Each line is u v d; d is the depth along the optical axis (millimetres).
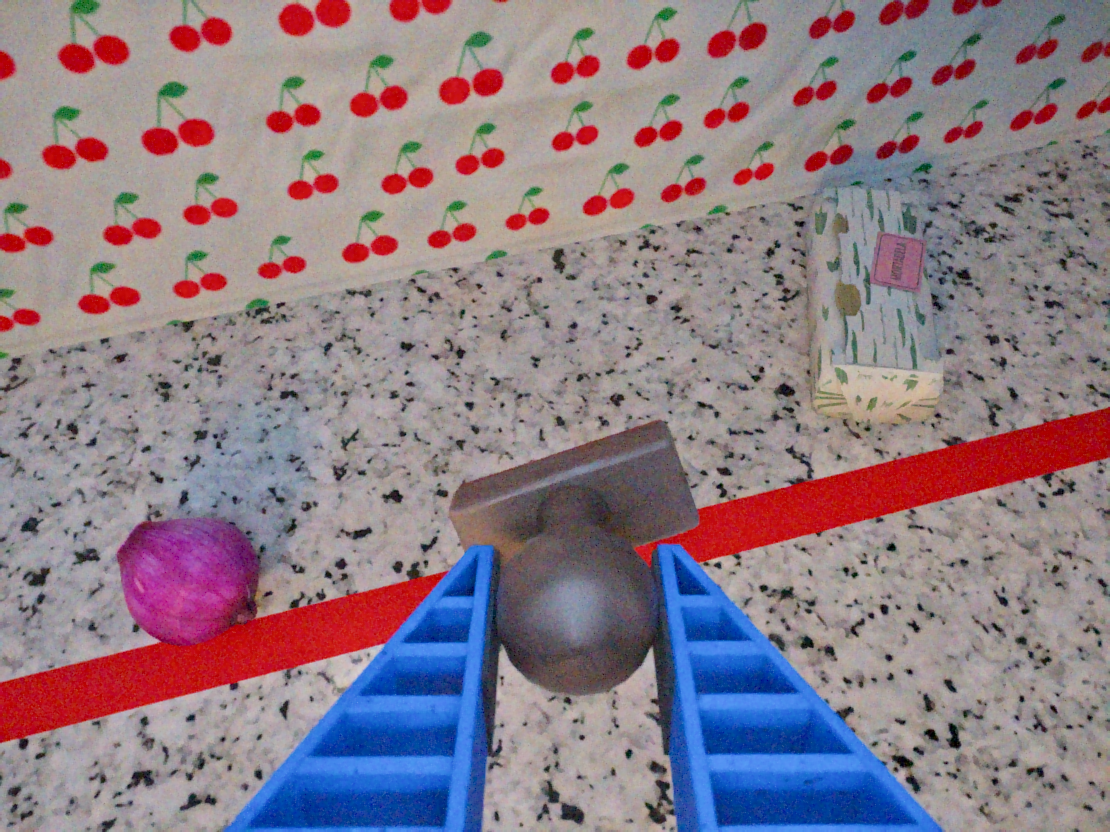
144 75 517
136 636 527
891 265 614
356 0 517
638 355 645
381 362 643
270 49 525
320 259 655
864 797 132
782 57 628
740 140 676
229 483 586
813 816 135
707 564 551
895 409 586
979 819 467
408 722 141
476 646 151
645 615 152
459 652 150
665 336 655
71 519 571
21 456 599
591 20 567
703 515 570
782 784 131
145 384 633
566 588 148
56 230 579
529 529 196
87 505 577
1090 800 472
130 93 523
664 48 597
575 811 470
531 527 196
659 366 639
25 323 628
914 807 124
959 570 548
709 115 650
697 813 124
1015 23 662
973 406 618
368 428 610
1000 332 656
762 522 567
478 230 675
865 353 572
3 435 608
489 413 617
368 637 525
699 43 601
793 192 735
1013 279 686
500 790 476
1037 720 496
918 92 688
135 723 498
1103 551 555
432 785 131
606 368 639
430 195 638
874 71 660
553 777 480
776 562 551
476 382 632
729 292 680
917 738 491
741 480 585
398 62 553
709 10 584
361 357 646
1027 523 566
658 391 627
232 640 525
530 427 610
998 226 719
